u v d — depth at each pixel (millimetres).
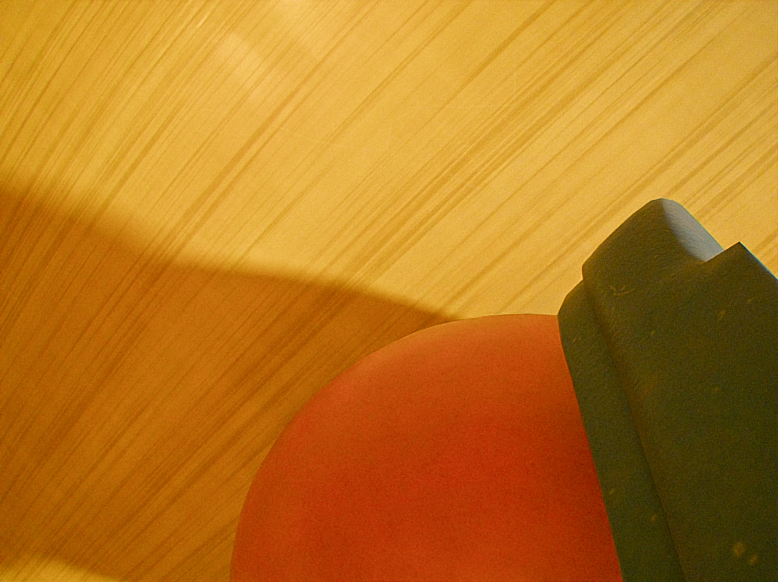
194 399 126
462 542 56
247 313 118
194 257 117
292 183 108
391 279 110
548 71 94
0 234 125
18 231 123
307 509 65
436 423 63
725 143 91
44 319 129
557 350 69
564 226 101
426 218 106
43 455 141
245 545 72
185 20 103
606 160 97
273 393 122
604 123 95
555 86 95
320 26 99
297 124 105
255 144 107
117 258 120
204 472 131
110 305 124
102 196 117
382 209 107
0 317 131
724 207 95
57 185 118
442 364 69
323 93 102
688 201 96
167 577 144
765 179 92
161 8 103
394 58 98
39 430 139
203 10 102
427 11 95
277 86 103
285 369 120
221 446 128
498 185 101
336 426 70
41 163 117
